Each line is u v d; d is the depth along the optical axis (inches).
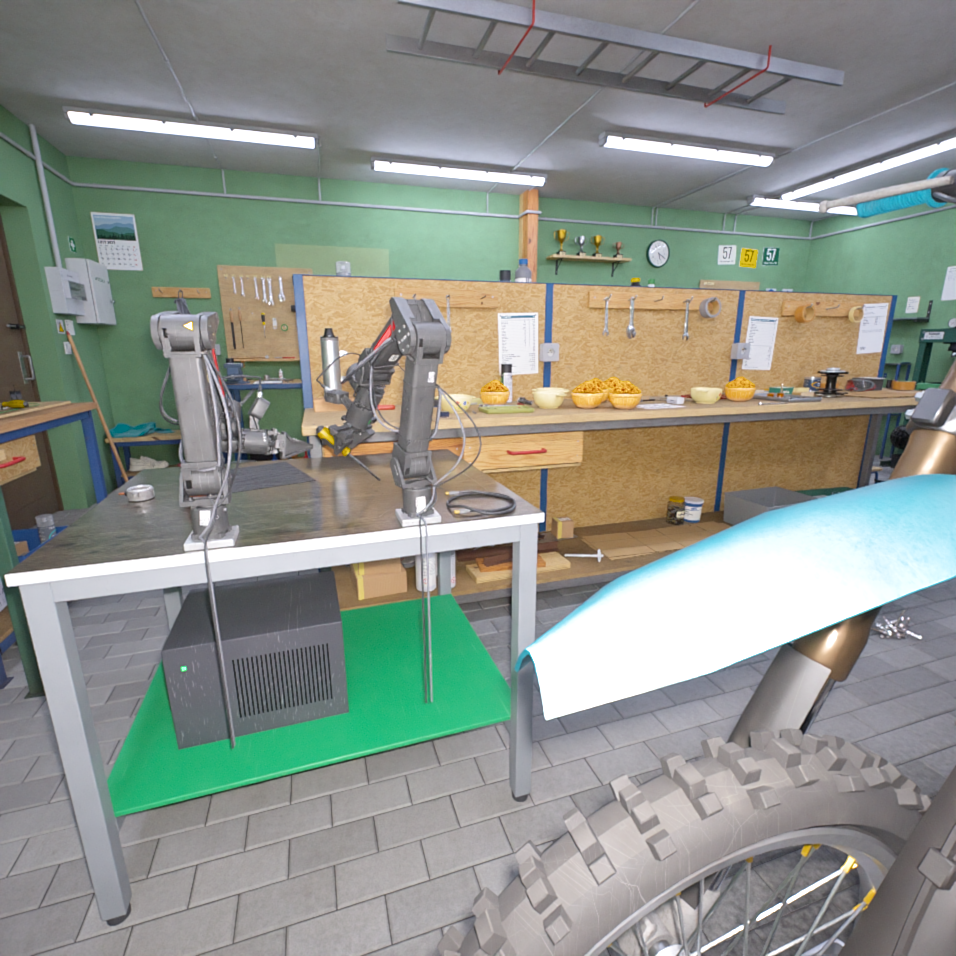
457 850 46.49
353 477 56.56
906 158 152.40
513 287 96.74
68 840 47.65
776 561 15.09
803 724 23.54
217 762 44.99
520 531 44.06
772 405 91.69
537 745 58.82
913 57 103.66
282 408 187.53
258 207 170.51
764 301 114.20
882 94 118.73
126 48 99.11
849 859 21.73
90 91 115.39
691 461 118.68
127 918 41.09
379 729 48.80
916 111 127.37
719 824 17.01
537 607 90.26
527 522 43.58
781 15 90.35
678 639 13.75
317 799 51.90
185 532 39.65
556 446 81.68
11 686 69.69
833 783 18.74
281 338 181.29
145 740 47.58
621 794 17.68
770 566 14.98
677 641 13.73
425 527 39.59
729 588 14.58
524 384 102.00
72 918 41.10
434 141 144.07
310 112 126.13
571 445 82.44
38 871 44.82
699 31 94.78
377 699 53.00
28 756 57.67
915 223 196.87
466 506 43.22
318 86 113.75
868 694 67.12
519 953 16.04
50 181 142.29
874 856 20.73
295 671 48.20
